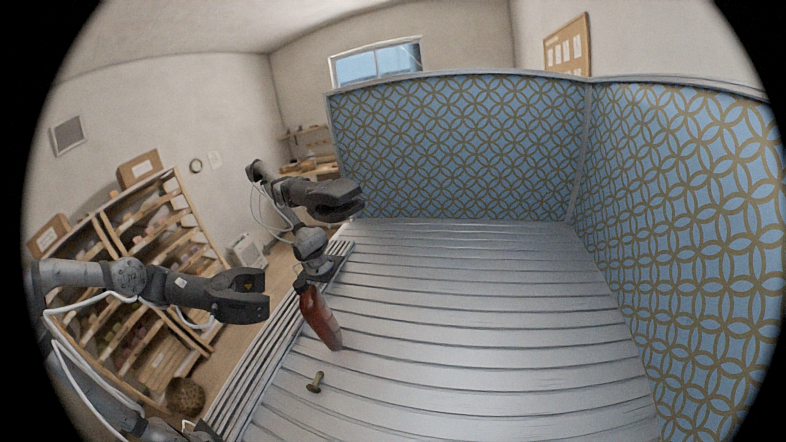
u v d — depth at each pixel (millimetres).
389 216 1015
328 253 805
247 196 2220
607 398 248
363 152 856
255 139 2216
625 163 398
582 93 510
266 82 2152
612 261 477
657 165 276
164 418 624
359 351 476
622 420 194
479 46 1661
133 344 619
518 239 754
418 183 885
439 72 603
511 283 595
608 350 334
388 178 902
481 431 282
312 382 408
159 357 792
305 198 418
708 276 140
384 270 710
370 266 735
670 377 169
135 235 927
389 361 440
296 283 388
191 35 780
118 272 143
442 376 395
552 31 776
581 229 684
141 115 793
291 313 545
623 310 394
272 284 2005
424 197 917
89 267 93
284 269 2206
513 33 1458
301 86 2273
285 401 352
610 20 325
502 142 707
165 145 1117
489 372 383
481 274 636
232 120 1820
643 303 319
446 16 1527
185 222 1443
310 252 627
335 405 353
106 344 417
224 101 1643
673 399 135
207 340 1239
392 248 809
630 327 349
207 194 1675
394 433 308
